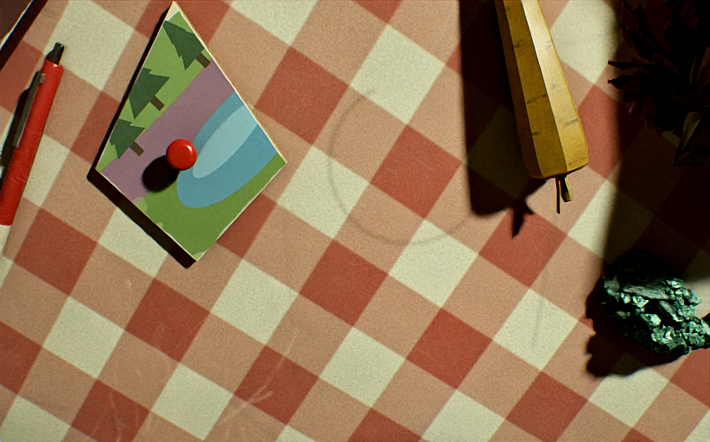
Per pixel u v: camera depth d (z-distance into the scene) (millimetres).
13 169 331
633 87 58
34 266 353
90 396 372
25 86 332
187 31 322
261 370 371
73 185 344
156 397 373
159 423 377
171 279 357
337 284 360
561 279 363
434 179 348
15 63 329
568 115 314
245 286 359
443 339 369
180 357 368
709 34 58
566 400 380
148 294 359
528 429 384
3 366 367
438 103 339
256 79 334
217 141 334
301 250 355
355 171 346
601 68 337
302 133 341
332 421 379
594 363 375
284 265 357
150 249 353
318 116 339
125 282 357
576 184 351
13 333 362
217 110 331
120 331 363
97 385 370
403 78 336
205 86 328
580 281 363
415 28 331
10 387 370
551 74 312
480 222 354
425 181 348
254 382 372
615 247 360
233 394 374
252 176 339
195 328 364
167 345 366
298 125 340
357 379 373
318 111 339
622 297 351
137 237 351
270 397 375
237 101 330
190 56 324
